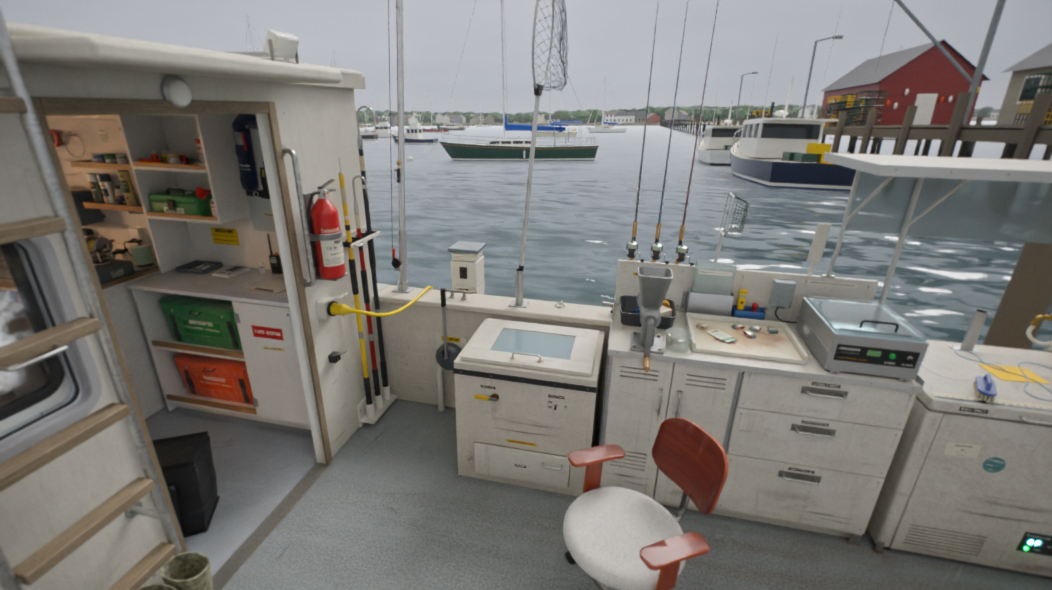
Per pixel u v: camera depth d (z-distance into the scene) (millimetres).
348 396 2883
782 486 2240
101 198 3124
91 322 1287
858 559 2206
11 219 1224
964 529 2116
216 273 2968
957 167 1688
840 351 1973
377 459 2765
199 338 2981
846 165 1960
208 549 2189
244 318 2706
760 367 2044
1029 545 2076
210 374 3057
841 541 2297
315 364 2510
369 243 2826
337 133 2523
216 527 2302
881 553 2238
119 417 1385
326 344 2611
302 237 2331
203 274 3006
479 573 2102
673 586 1535
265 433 2963
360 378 2999
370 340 2953
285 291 2762
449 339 3050
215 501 2424
